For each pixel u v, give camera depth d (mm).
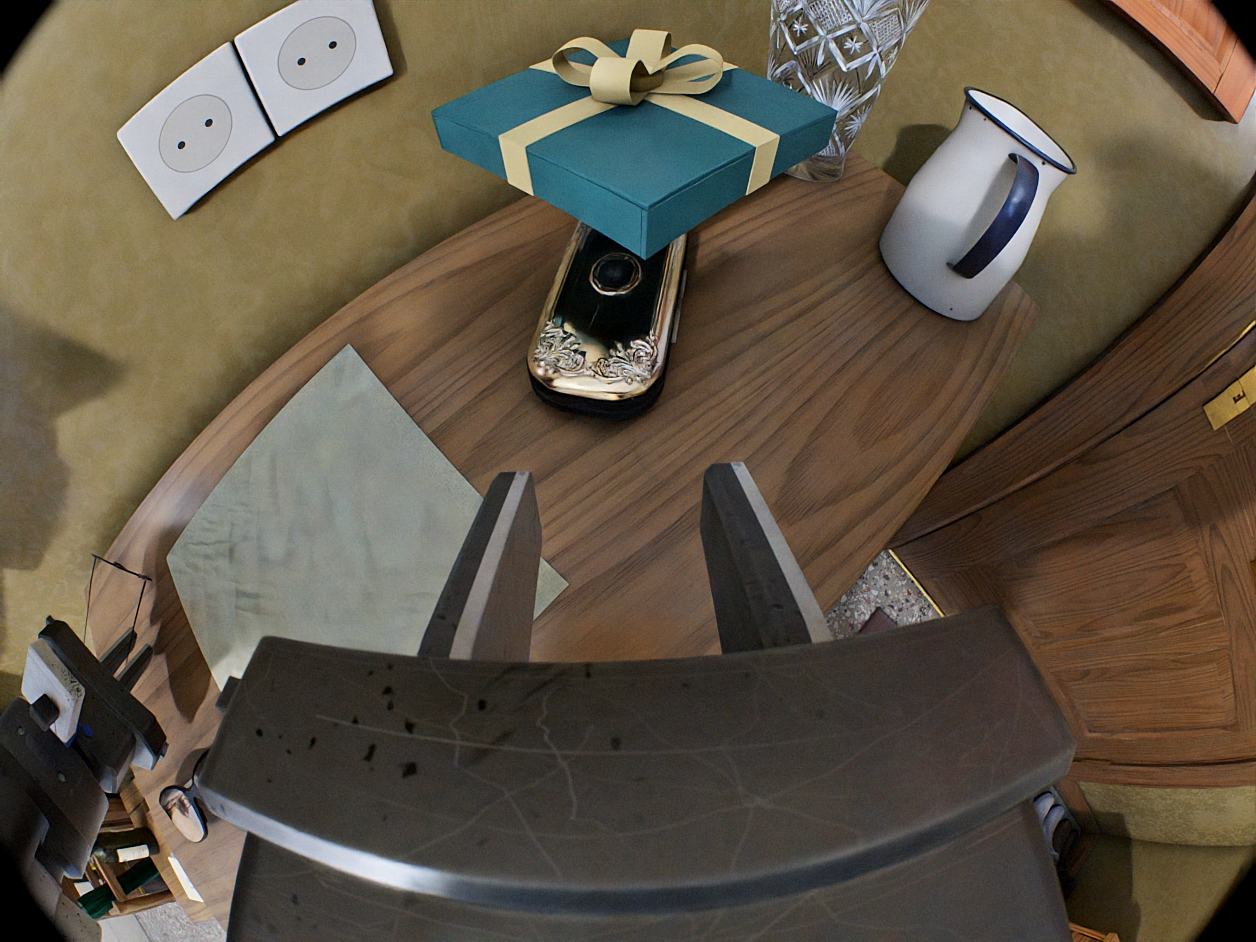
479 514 86
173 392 235
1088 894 373
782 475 252
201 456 255
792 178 360
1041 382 484
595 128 187
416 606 223
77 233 93
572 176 178
